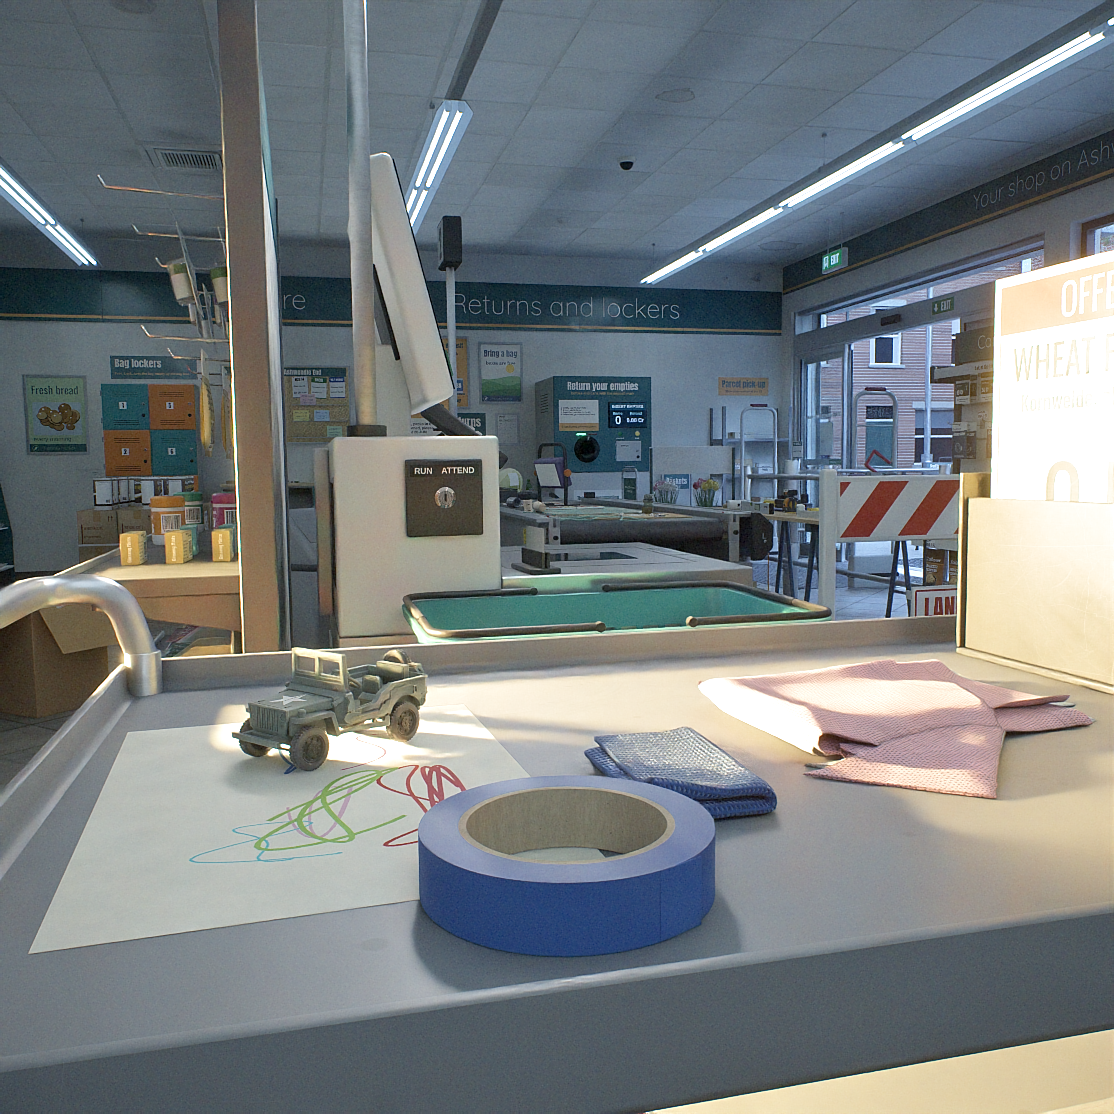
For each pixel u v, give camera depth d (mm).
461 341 10344
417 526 1302
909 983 294
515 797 415
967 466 4278
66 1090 239
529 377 10550
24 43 5115
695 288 10918
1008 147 7028
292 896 378
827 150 7046
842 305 10580
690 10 4838
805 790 493
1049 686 712
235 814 469
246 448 1111
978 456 4206
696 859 347
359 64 1271
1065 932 306
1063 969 307
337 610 1328
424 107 6100
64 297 9400
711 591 1368
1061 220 7070
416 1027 259
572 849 421
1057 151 7085
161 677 731
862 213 8853
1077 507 712
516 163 7256
